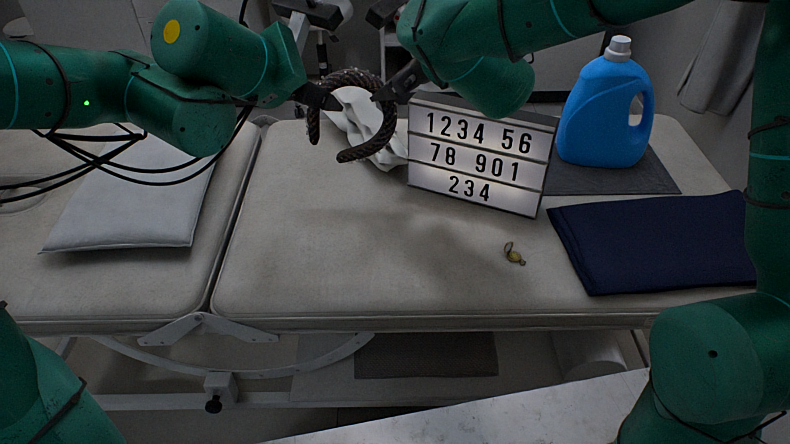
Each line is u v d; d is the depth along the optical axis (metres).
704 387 0.509
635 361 1.349
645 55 2.545
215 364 1.606
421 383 1.310
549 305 0.974
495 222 1.125
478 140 1.067
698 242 1.045
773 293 0.543
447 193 1.190
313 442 0.863
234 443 1.421
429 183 1.194
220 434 1.441
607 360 1.255
